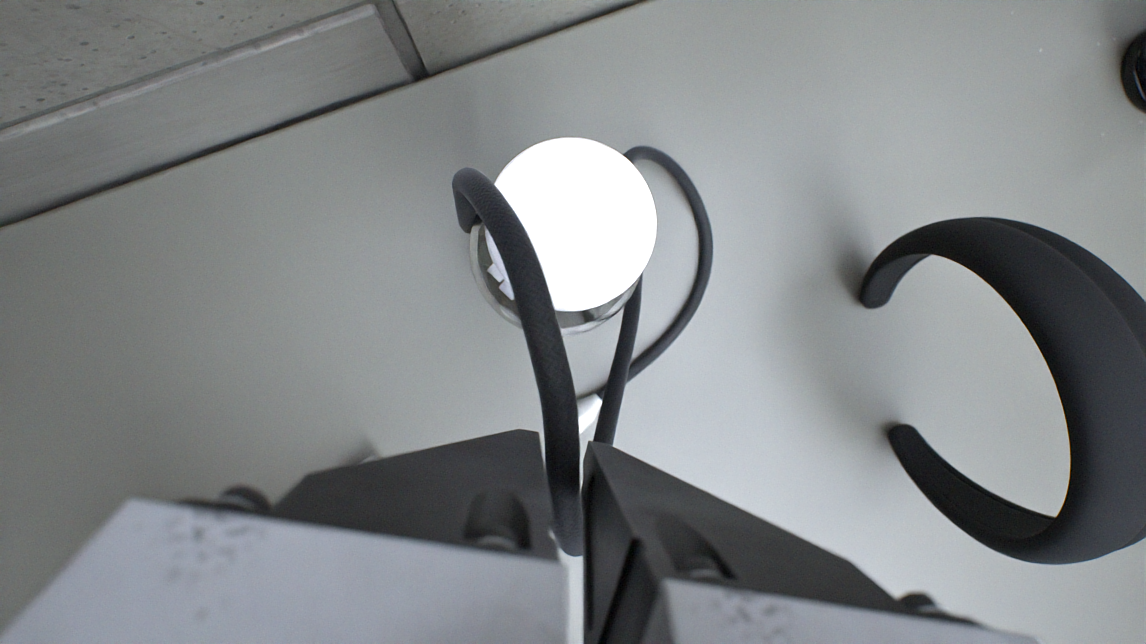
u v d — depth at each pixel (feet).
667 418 1.199
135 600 0.170
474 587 0.198
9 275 1.109
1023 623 1.259
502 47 1.206
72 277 1.117
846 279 1.219
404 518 0.240
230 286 1.137
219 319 1.136
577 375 1.185
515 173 0.489
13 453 1.115
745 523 0.316
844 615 0.222
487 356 1.172
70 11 0.684
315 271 1.147
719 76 1.194
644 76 1.184
